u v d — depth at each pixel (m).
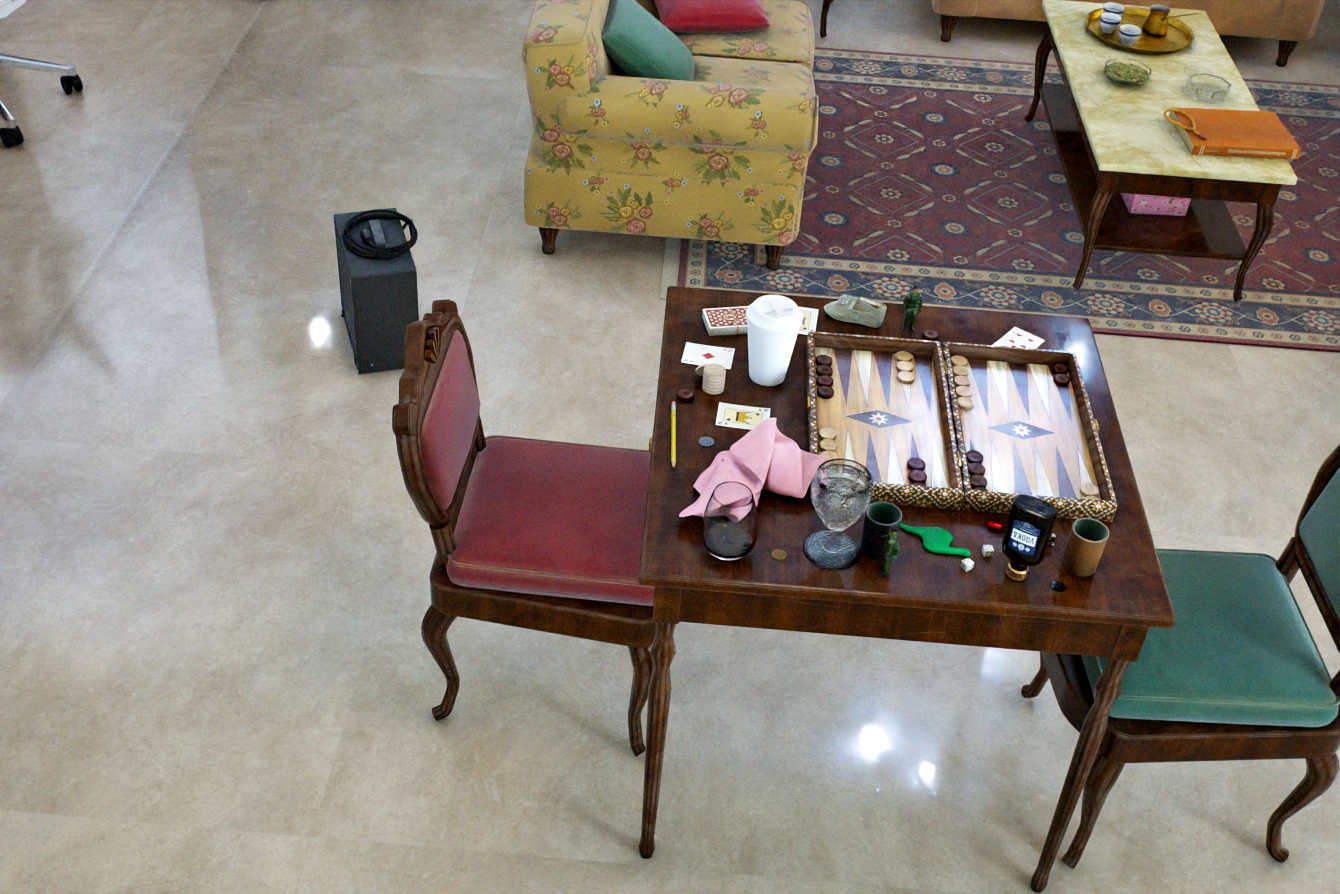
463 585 2.724
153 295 4.083
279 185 4.568
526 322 4.067
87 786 2.822
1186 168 4.020
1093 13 4.758
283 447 3.613
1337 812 2.913
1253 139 4.109
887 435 2.546
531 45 3.898
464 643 3.148
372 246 3.768
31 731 2.916
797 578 2.278
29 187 4.490
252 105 4.961
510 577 2.696
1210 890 2.760
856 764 2.948
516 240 4.388
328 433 3.662
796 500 2.418
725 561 2.300
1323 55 5.678
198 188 4.532
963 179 4.784
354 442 3.640
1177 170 4.019
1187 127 4.128
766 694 3.078
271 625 3.161
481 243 4.366
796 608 2.325
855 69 5.374
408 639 3.149
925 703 3.079
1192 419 3.871
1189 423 3.857
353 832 2.770
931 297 4.244
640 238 4.429
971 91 5.280
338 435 3.658
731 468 2.370
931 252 4.432
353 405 3.751
